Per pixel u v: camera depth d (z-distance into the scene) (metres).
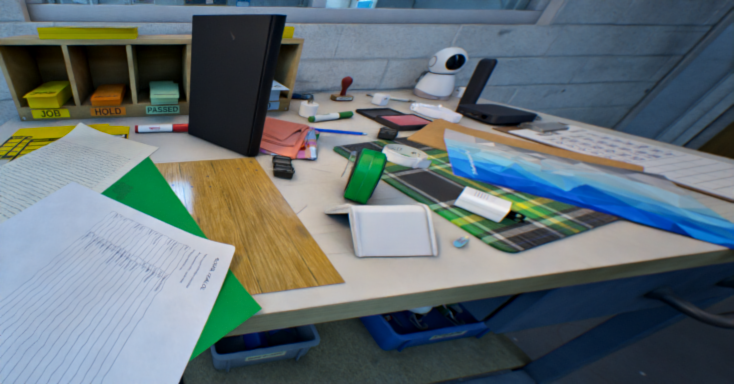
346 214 0.326
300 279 0.243
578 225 0.306
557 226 0.304
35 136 0.531
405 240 0.269
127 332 0.201
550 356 0.667
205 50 0.441
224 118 0.464
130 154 0.462
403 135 0.552
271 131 0.503
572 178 0.396
